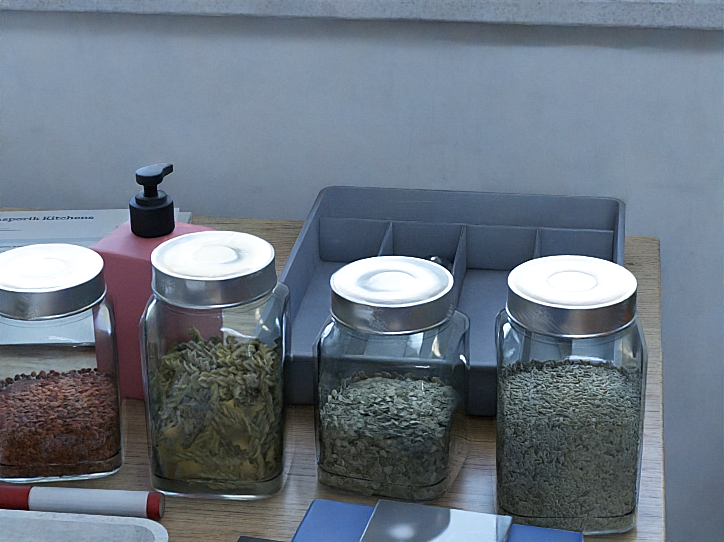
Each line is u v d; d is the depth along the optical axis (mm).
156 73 1715
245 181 1749
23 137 1766
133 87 1725
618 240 1515
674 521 1836
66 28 1710
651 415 1327
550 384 1182
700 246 1703
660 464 1260
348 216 1650
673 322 1741
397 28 1658
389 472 1206
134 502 1193
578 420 1139
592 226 1617
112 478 1252
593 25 1594
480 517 1197
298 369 1331
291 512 1207
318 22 1668
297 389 1340
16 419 1247
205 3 1640
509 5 1596
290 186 1743
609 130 1668
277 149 1729
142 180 1309
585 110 1663
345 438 1207
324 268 1584
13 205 1800
